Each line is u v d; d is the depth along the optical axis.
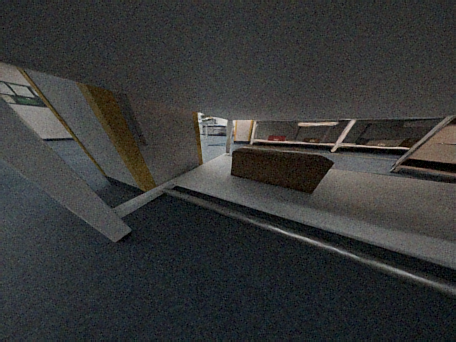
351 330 0.202
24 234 0.372
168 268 0.288
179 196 0.413
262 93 0.271
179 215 0.466
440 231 0.260
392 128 1.960
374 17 0.088
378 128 2.029
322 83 0.209
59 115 0.474
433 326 0.208
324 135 2.343
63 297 0.236
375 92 0.252
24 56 0.144
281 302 0.234
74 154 1.495
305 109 0.459
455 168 0.898
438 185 0.491
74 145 2.250
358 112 0.507
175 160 0.630
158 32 0.105
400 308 0.229
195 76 0.190
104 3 0.081
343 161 1.367
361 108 0.422
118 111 0.346
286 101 0.340
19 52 0.136
